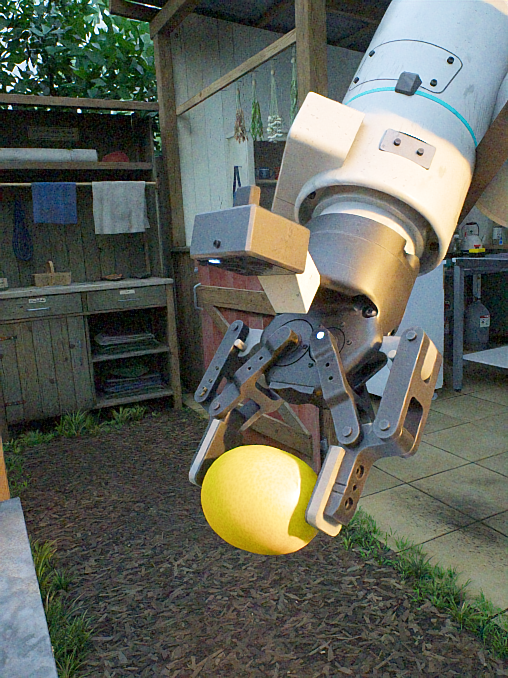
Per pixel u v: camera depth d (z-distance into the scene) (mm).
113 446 3095
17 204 3399
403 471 2589
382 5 3611
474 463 2645
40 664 509
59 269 3629
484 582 1762
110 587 1841
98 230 3392
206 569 1910
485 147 340
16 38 4158
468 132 336
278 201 372
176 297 3986
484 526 2085
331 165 320
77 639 1558
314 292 298
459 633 1551
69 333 3309
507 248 4915
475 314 4859
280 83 4058
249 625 1628
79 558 2020
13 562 676
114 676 1465
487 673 1406
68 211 3299
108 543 2110
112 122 3647
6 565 670
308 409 2428
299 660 1482
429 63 337
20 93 4081
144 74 4278
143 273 3706
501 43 363
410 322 3382
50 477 2734
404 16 364
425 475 2536
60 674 1441
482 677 1399
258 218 251
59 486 2626
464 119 334
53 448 3126
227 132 3928
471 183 363
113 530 2202
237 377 325
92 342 3794
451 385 3915
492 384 3889
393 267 307
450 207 324
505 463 2618
